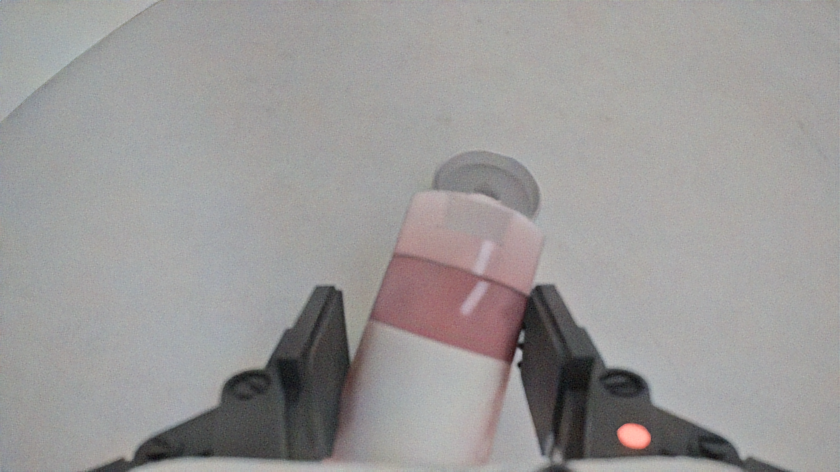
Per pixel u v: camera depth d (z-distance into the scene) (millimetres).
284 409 88
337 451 116
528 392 122
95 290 159
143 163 171
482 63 179
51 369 152
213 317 156
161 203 166
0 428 147
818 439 144
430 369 106
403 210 164
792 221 164
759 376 150
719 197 166
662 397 149
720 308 156
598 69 179
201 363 153
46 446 146
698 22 189
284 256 161
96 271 161
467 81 177
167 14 192
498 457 146
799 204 166
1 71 159
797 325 154
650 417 74
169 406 149
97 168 171
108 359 153
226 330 155
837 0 206
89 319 156
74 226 165
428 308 106
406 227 116
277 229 163
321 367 101
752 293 157
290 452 91
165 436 77
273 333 155
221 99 177
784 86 181
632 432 71
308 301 113
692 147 171
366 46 182
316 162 169
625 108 174
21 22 146
